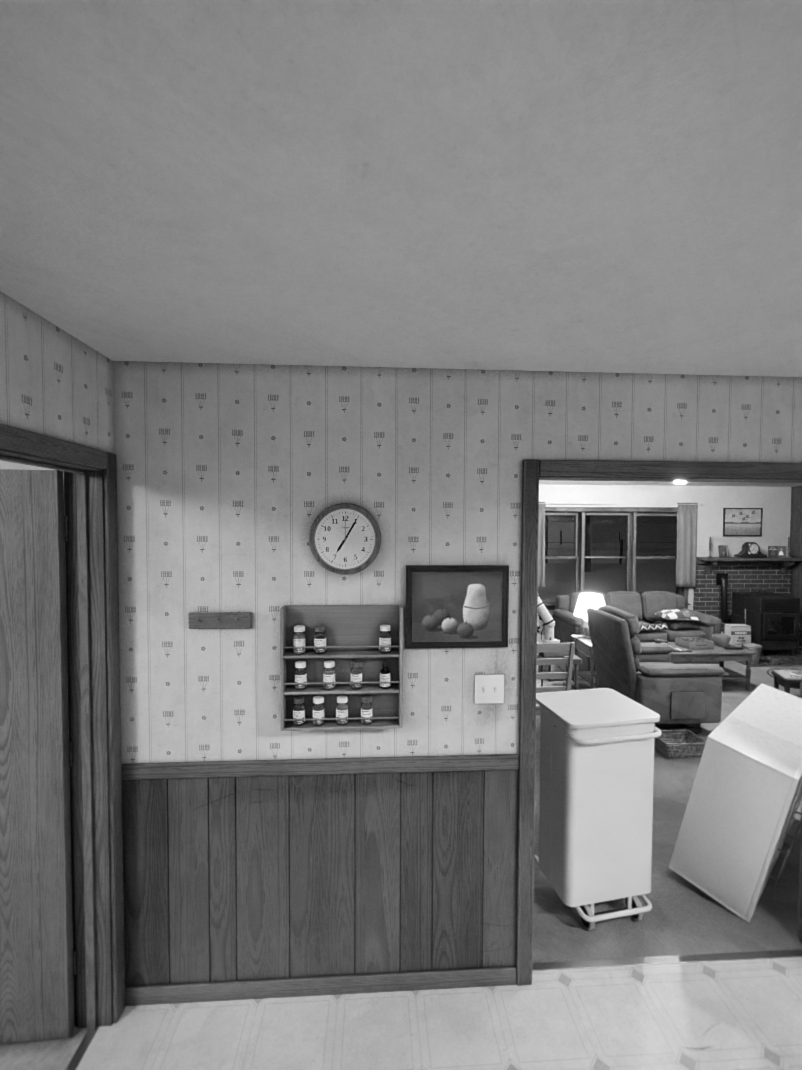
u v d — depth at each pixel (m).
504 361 1.690
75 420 1.489
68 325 1.397
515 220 0.905
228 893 1.791
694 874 2.316
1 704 1.593
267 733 1.779
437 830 1.831
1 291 1.192
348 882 1.817
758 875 2.121
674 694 3.924
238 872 1.790
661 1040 1.662
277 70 0.607
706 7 0.531
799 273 1.091
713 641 5.569
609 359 1.665
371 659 1.784
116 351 1.608
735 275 1.101
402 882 1.829
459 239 0.966
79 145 0.729
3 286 1.167
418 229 0.934
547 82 0.622
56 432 1.401
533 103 0.653
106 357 1.661
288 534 1.758
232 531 1.746
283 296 1.212
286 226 0.926
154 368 1.710
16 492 1.575
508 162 0.760
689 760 3.639
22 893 1.620
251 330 1.427
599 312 1.296
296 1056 1.608
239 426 1.734
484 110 0.664
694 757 3.671
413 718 1.810
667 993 1.829
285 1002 1.789
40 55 0.589
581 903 2.116
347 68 0.604
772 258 1.030
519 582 1.816
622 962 1.955
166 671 1.749
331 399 1.751
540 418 1.799
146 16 0.543
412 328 1.408
